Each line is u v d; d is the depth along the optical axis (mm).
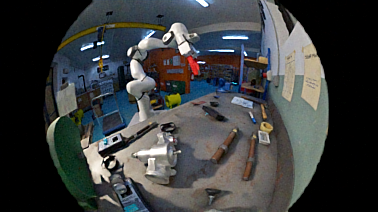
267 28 506
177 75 4222
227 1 716
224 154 260
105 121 1627
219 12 1283
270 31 420
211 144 307
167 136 283
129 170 193
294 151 106
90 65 3450
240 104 643
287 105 260
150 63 5674
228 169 206
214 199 131
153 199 129
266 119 434
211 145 302
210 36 3341
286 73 272
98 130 1511
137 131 369
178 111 556
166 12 1398
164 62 4568
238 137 327
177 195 147
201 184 174
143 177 183
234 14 1174
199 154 269
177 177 195
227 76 7894
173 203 126
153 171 158
